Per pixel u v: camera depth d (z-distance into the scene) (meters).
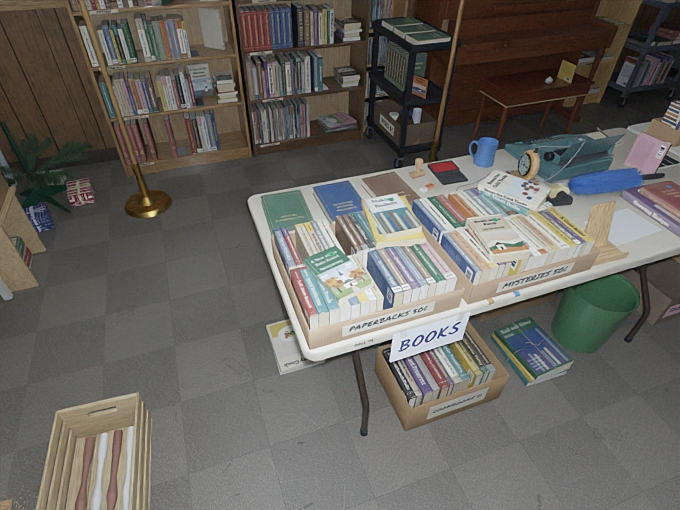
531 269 1.222
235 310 2.175
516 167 1.790
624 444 1.682
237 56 2.834
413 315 1.160
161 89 2.824
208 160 3.242
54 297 2.230
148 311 2.165
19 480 1.565
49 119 2.961
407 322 1.172
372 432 1.709
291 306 1.211
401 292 1.099
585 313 1.836
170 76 2.846
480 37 3.109
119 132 2.905
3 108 2.830
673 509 1.511
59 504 1.443
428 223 1.346
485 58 3.106
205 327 2.093
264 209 1.506
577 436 1.704
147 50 2.658
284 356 1.936
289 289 1.192
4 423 1.724
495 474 1.594
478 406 1.796
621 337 2.069
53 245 2.537
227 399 1.810
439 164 1.776
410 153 3.397
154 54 2.686
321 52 3.294
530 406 1.798
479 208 1.375
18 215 2.317
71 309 2.171
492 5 3.123
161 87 2.817
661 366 1.949
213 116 3.051
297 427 1.722
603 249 1.391
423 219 1.371
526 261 1.205
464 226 1.305
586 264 1.304
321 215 1.531
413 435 1.701
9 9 2.528
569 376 1.906
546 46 3.218
